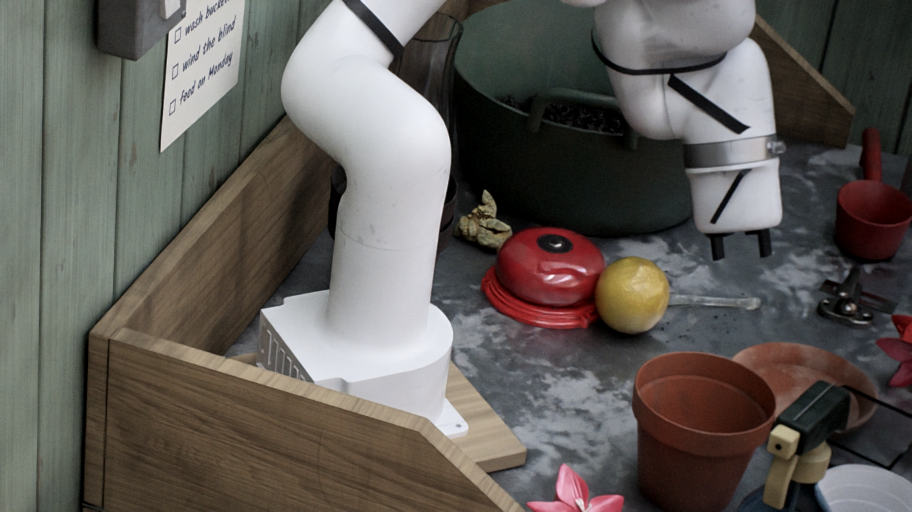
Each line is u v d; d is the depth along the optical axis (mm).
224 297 1768
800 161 2174
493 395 1789
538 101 1921
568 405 1784
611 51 1722
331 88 1620
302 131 1665
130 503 1611
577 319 1884
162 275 1619
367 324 1652
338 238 1641
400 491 1502
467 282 1937
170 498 1593
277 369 1699
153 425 1565
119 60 1482
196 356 1530
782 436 1386
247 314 1840
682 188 2001
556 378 1816
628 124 1908
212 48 1644
